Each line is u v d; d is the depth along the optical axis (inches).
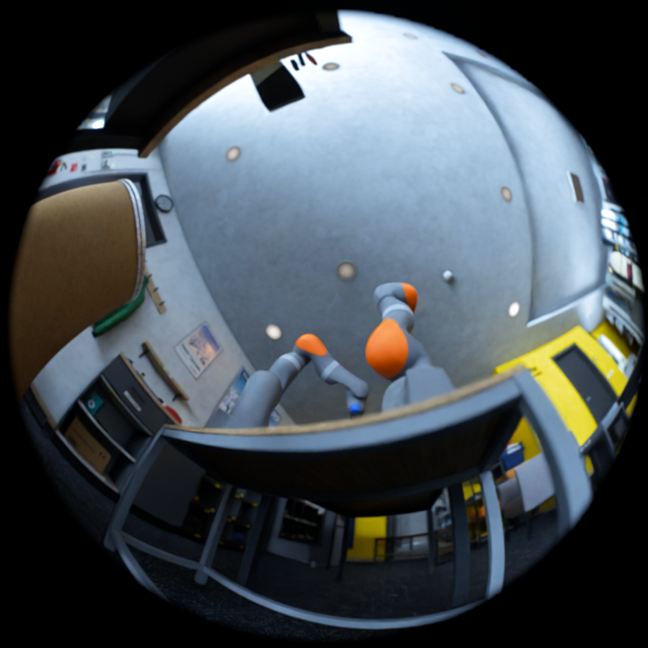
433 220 62.24
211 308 90.03
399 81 29.25
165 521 20.02
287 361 37.42
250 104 41.41
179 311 70.08
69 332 8.58
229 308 93.82
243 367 102.03
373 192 61.00
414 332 87.25
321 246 74.20
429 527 31.08
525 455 48.10
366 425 10.00
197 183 62.51
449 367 94.54
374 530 68.76
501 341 81.95
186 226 73.71
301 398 119.77
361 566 39.51
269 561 32.80
